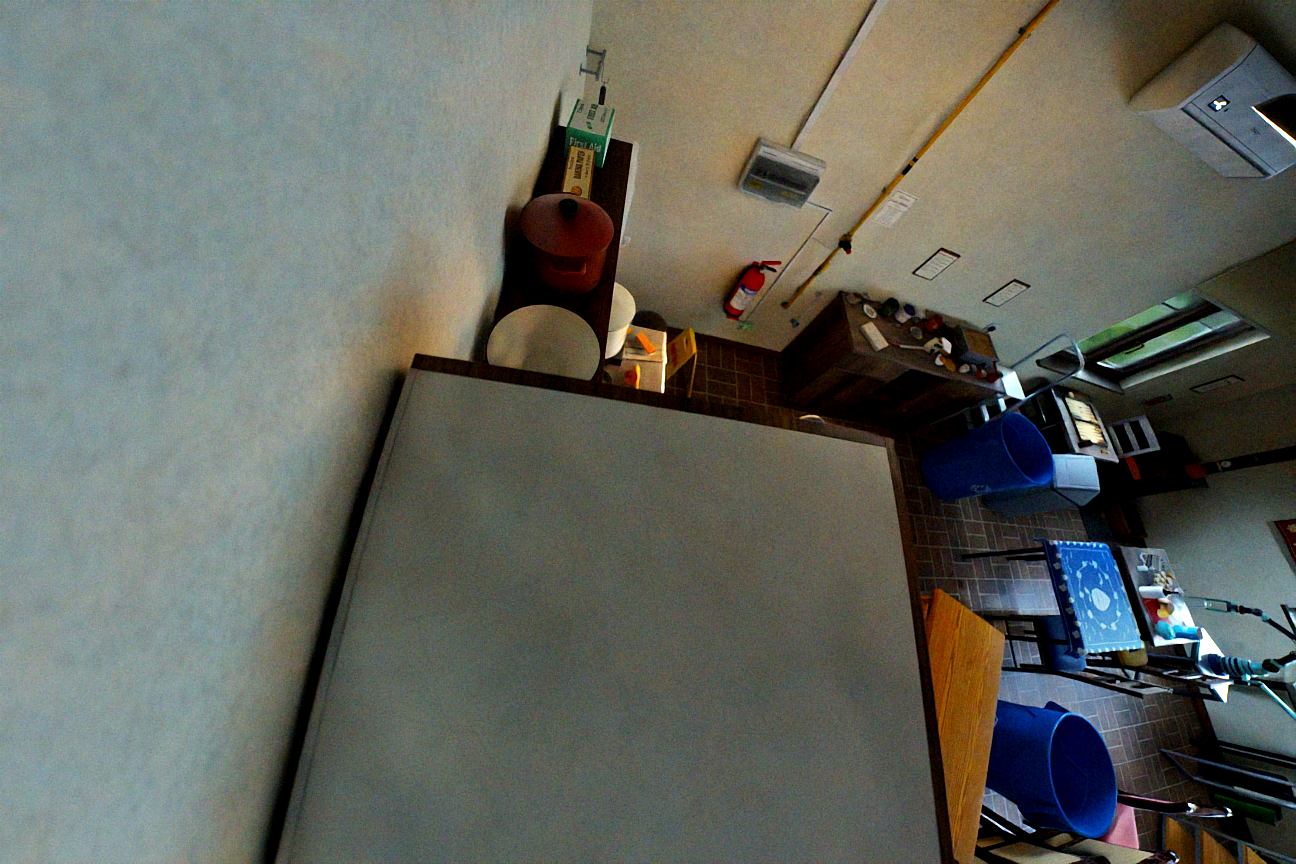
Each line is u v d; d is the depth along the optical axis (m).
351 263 0.247
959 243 2.014
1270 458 2.779
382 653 0.262
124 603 0.125
